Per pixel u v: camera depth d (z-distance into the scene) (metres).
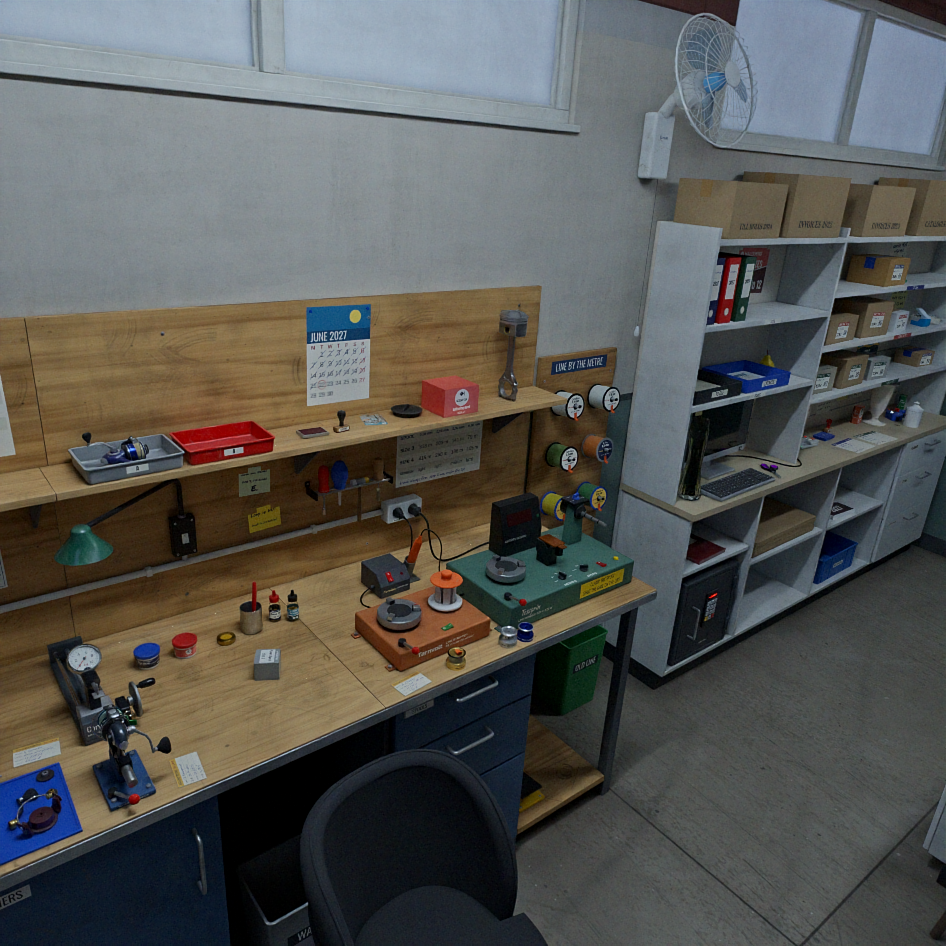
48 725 1.773
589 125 2.600
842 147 3.644
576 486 3.162
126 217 1.812
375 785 1.843
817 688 3.553
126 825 1.541
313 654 2.084
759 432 3.842
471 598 2.354
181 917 1.758
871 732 3.289
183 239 1.908
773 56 3.183
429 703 2.048
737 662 3.706
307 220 2.091
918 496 4.637
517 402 2.601
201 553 2.201
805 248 3.482
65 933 1.578
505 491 2.909
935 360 4.648
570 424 3.011
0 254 1.681
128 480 1.817
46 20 1.653
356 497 2.480
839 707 3.433
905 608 4.281
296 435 2.169
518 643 2.189
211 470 1.940
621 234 2.870
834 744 3.204
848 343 3.669
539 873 2.533
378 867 1.885
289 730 1.805
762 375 3.553
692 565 3.329
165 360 1.958
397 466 2.542
